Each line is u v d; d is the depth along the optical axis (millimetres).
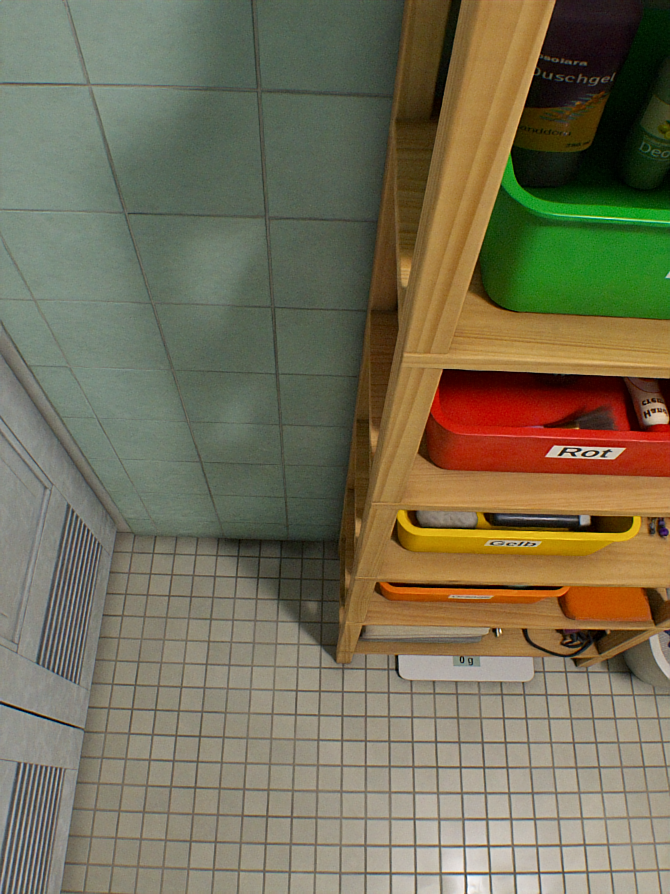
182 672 1491
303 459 1252
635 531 856
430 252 382
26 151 658
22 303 867
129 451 1235
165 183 694
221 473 1311
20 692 1064
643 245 413
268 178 687
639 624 1176
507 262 443
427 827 1369
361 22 542
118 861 1316
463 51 279
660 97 481
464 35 277
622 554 958
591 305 472
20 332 922
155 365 989
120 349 955
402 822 1372
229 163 671
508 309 486
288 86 595
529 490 711
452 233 368
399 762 1425
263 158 667
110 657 1498
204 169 678
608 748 1451
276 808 1375
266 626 1545
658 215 385
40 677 1145
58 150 657
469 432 613
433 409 623
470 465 698
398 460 613
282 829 1357
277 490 1378
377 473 640
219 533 1605
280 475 1315
